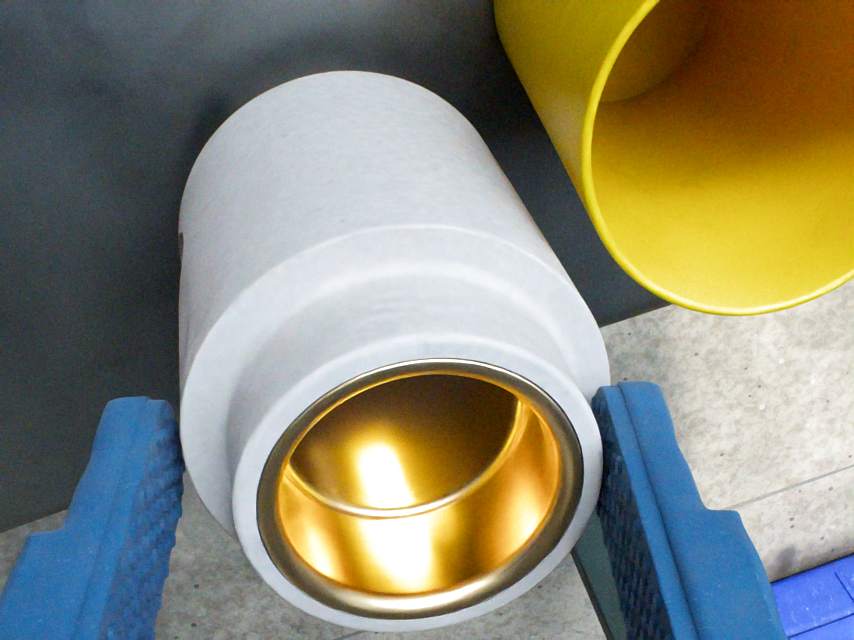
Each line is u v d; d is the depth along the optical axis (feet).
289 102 0.772
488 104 0.920
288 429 0.577
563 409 0.605
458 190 0.656
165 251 0.945
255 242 0.635
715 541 0.543
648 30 0.890
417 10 0.857
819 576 4.909
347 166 0.665
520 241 0.633
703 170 0.824
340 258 0.603
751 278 0.725
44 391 1.004
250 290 0.604
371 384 0.571
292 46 0.856
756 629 0.495
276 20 0.840
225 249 0.661
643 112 0.902
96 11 0.805
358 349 0.560
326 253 0.599
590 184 0.625
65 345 0.980
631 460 0.599
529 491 0.683
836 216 0.727
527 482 0.688
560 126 0.660
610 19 0.591
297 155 0.696
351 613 0.668
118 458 0.601
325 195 0.639
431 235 0.605
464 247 0.613
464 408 0.696
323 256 0.600
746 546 0.540
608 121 0.894
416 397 0.684
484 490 0.725
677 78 0.909
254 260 0.620
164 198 0.914
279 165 0.695
